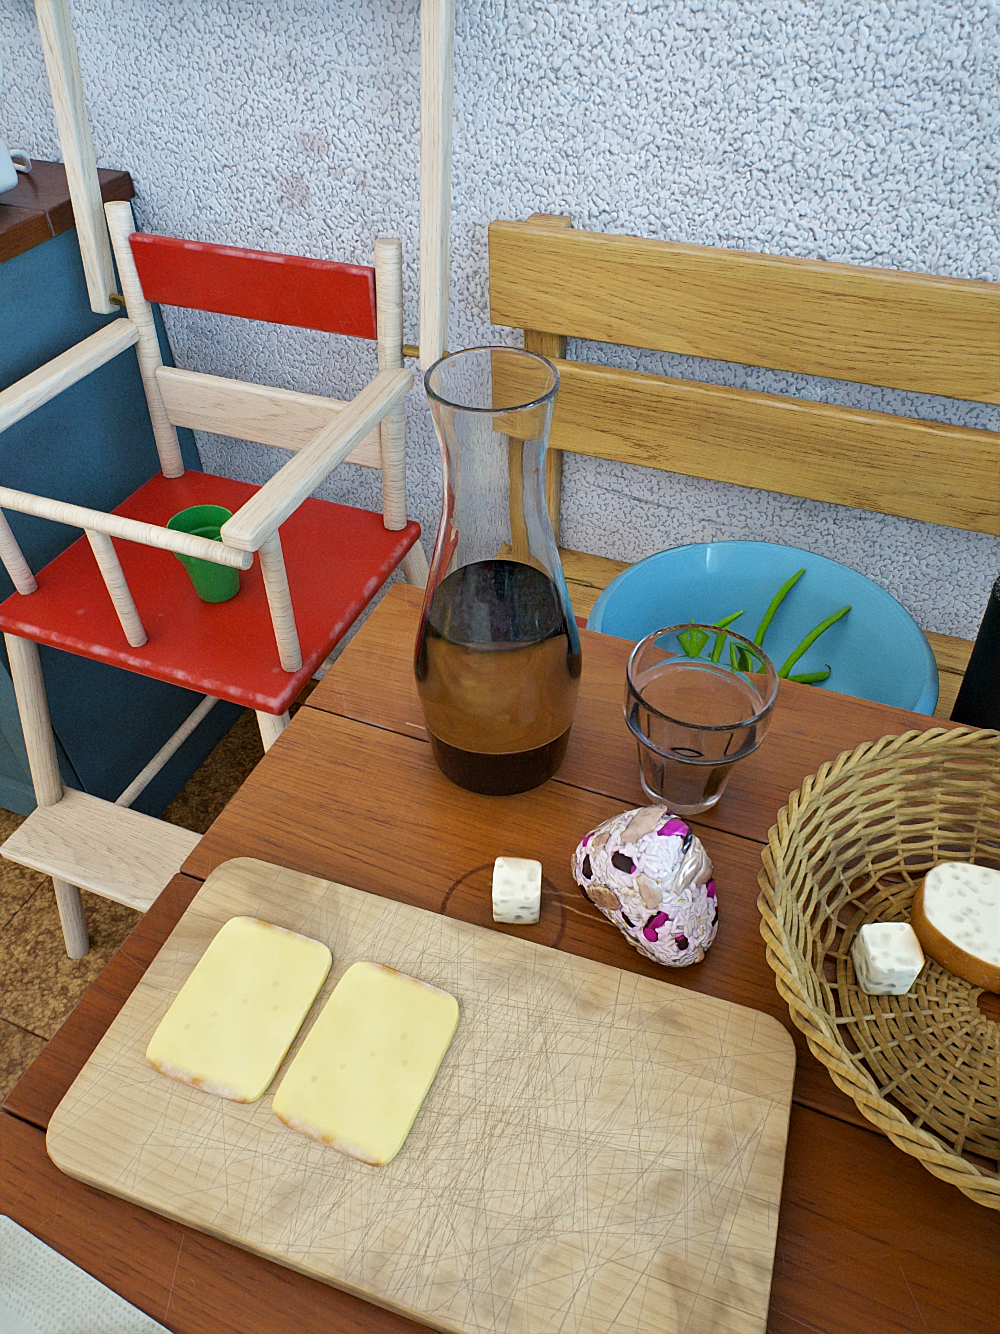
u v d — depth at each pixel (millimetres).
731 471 977
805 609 980
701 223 878
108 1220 388
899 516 940
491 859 512
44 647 1147
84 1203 392
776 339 871
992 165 765
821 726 578
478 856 514
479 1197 377
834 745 567
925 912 455
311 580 992
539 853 514
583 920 484
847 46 750
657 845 434
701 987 457
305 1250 365
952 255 818
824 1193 391
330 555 1022
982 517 907
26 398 912
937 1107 411
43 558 1110
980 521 911
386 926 466
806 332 857
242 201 1046
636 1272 358
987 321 794
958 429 871
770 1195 376
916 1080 424
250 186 1030
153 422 1096
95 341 993
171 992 442
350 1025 423
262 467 1304
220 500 1102
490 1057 418
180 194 1070
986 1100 413
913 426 877
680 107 823
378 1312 363
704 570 983
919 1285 367
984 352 811
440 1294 354
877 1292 366
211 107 987
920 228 813
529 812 535
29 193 1021
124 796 1282
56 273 1025
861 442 904
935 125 762
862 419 890
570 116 861
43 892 1370
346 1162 387
